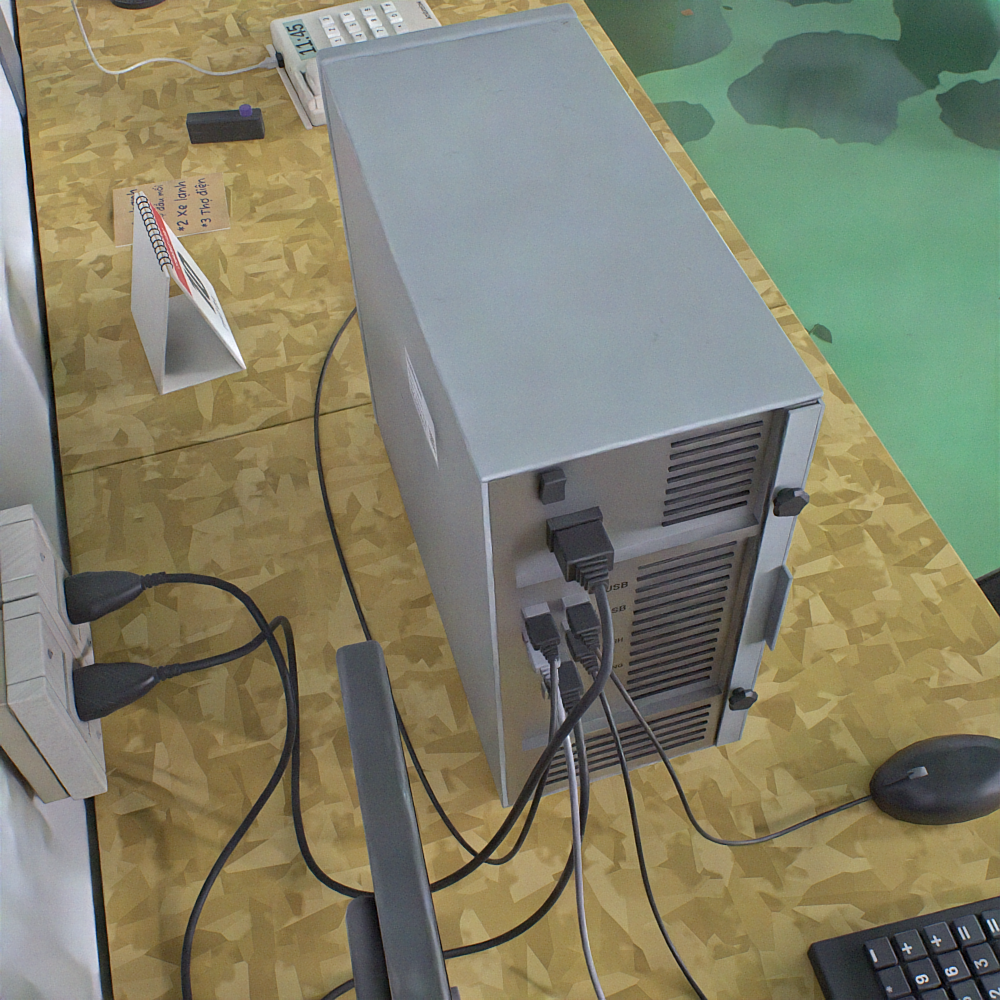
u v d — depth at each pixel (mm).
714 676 824
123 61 1509
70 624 769
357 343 1180
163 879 849
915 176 2521
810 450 639
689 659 796
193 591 1002
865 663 938
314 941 818
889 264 2353
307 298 1223
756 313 649
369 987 422
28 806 746
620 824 863
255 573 1011
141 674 735
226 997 797
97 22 1569
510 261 682
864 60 2796
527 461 589
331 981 801
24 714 675
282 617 844
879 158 2564
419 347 681
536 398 615
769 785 878
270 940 819
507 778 830
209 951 816
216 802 884
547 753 644
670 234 692
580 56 810
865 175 2529
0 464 899
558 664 700
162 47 1526
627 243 688
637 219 701
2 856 671
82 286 1245
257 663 956
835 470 1060
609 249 686
